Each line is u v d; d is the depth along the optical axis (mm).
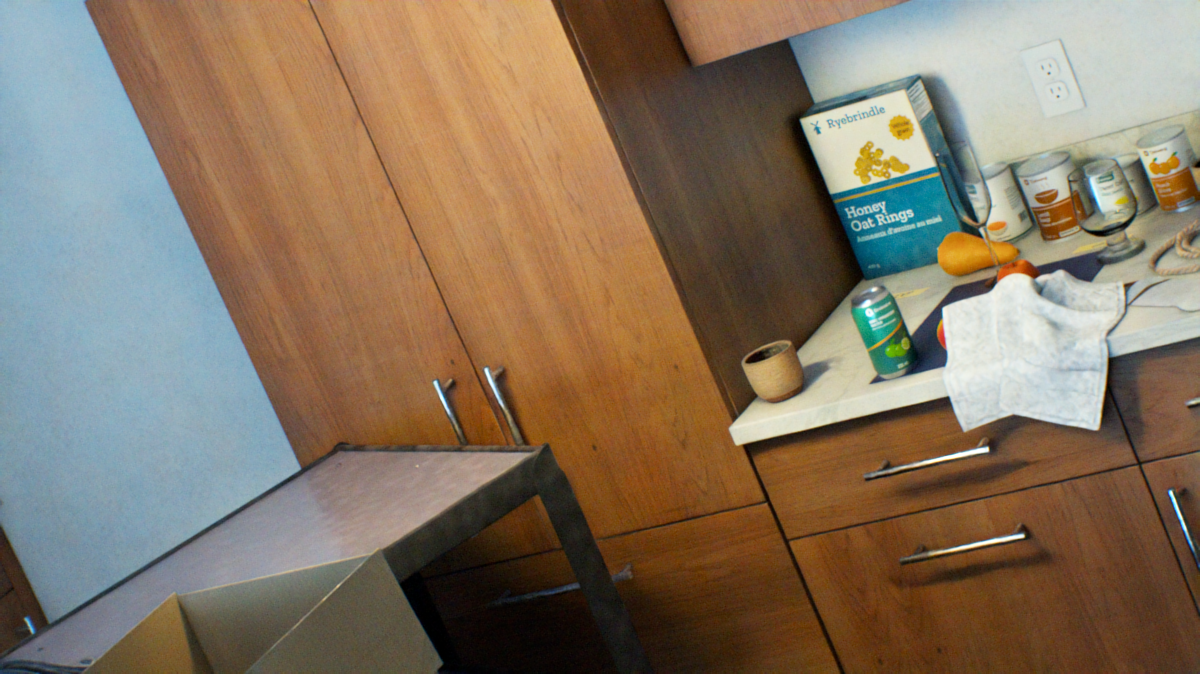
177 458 6330
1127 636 4912
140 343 6255
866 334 4895
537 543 5280
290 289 5278
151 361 6262
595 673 5336
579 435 5165
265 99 5152
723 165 5186
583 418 5149
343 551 4712
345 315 5255
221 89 5178
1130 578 4871
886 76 5410
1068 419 4759
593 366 5104
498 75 4966
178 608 4174
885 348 4891
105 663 4051
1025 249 5254
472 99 5001
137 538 6450
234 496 6311
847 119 5344
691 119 5136
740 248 5173
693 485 5116
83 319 6288
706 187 5128
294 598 4093
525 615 5347
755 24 5088
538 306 5101
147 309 6216
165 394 6280
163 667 4133
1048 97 5299
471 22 4948
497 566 5330
